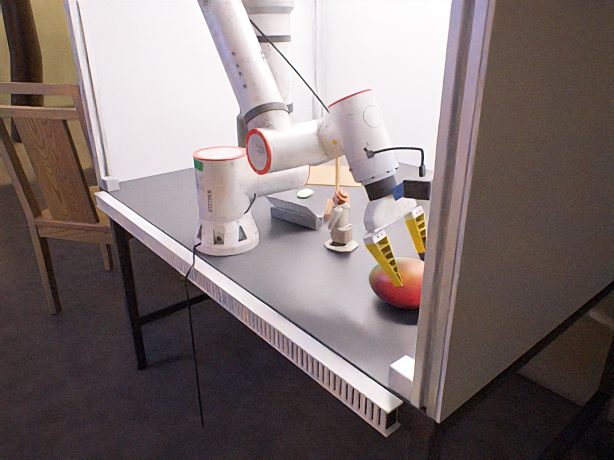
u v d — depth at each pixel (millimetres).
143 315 1706
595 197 724
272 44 975
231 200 1016
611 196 771
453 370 581
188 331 1983
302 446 1438
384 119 1742
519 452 1413
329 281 934
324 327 792
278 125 805
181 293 2265
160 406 1594
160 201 1371
